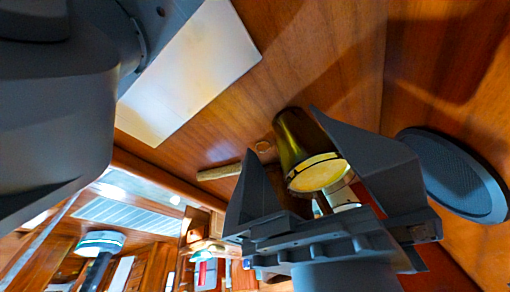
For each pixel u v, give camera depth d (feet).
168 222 7.832
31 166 0.171
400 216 0.281
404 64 0.550
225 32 0.458
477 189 0.521
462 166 0.521
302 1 0.464
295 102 0.709
